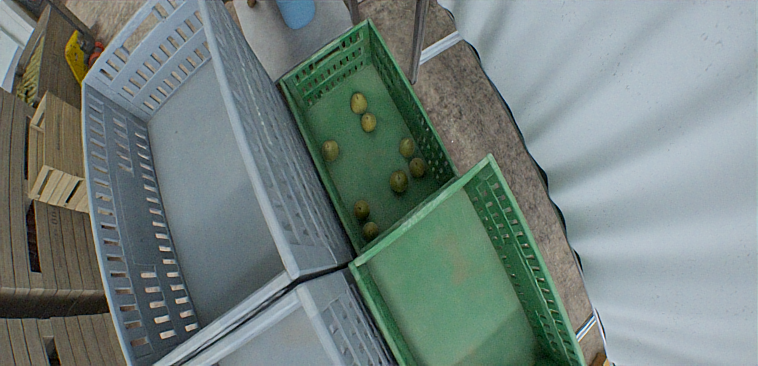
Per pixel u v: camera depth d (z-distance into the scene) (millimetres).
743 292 196
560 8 490
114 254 421
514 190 1671
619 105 445
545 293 674
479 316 883
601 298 685
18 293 643
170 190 680
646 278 484
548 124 693
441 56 1828
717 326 264
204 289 634
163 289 536
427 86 1794
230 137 699
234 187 676
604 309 692
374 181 1262
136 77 583
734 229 221
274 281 368
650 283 471
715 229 266
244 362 603
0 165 652
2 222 609
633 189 480
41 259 906
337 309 461
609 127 498
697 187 302
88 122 442
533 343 857
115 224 455
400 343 714
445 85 1793
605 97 469
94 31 2076
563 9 484
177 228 662
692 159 302
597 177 574
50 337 785
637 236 487
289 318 622
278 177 502
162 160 695
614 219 562
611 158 515
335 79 1277
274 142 600
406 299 900
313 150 1005
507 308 883
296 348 610
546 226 1628
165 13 2005
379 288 908
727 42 174
